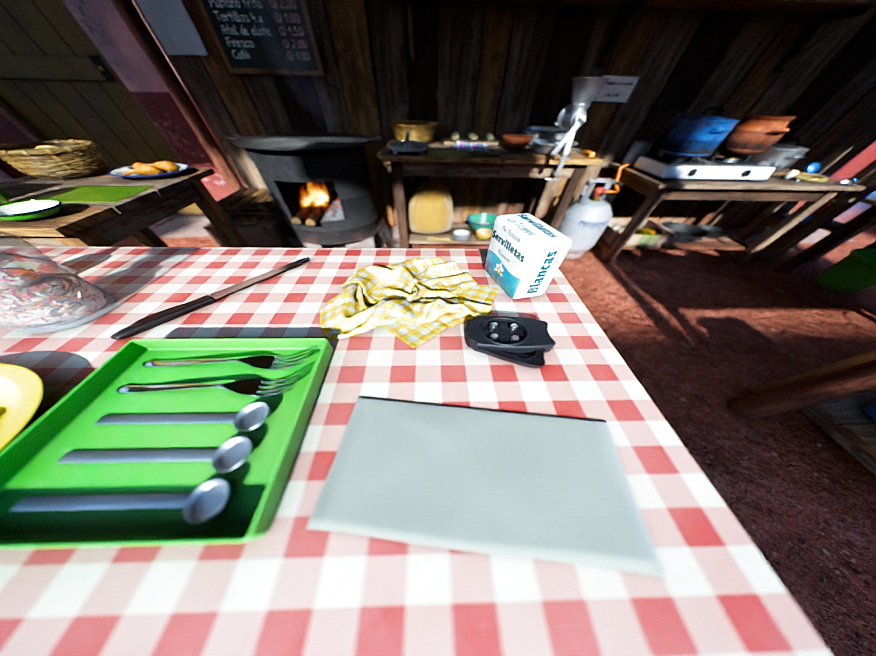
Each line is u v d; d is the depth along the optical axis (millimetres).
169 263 492
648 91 1496
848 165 2061
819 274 1816
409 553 195
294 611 172
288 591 179
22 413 250
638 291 1623
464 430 261
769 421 997
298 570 187
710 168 1383
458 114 1571
